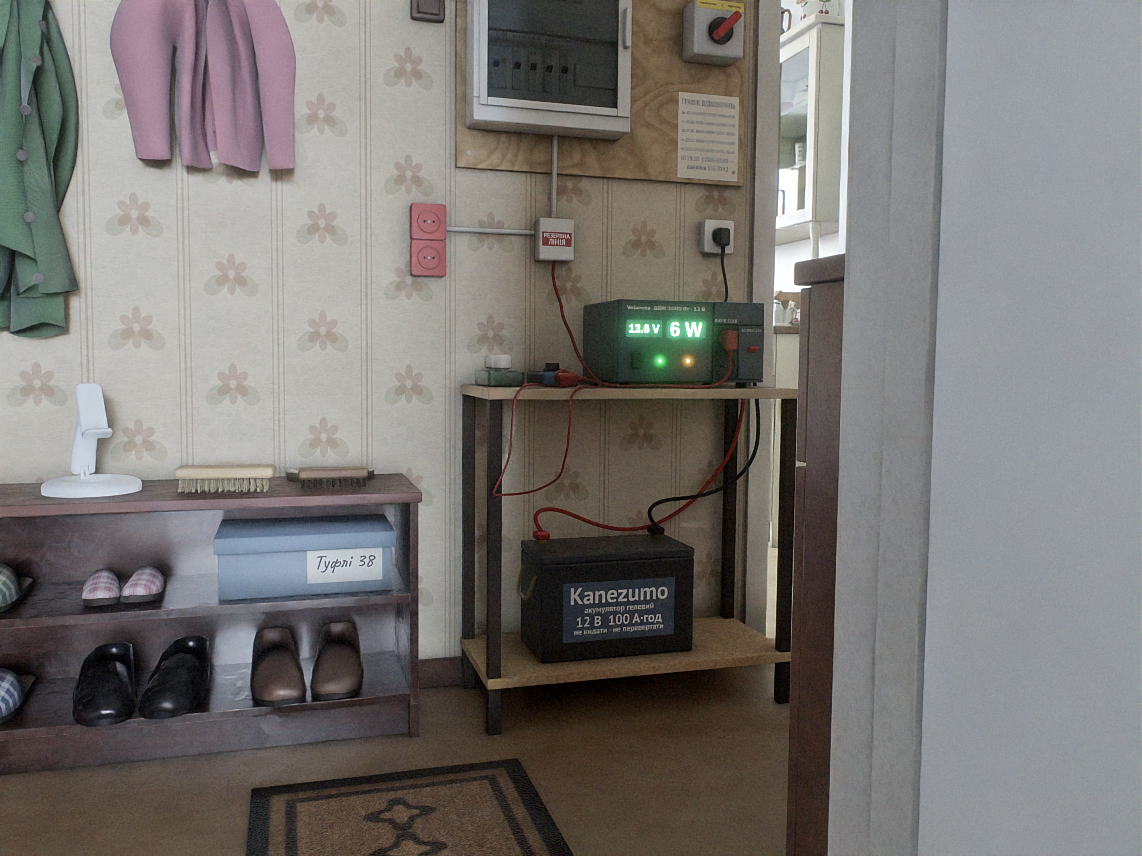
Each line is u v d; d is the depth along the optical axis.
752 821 1.453
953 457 0.316
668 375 1.863
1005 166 0.291
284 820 1.431
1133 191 0.245
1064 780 0.270
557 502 2.098
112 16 1.777
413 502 1.710
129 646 1.817
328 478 1.736
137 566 1.848
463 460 1.996
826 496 0.744
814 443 0.760
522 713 1.886
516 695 1.986
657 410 2.152
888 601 0.405
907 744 0.394
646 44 2.071
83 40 1.766
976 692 0.306
